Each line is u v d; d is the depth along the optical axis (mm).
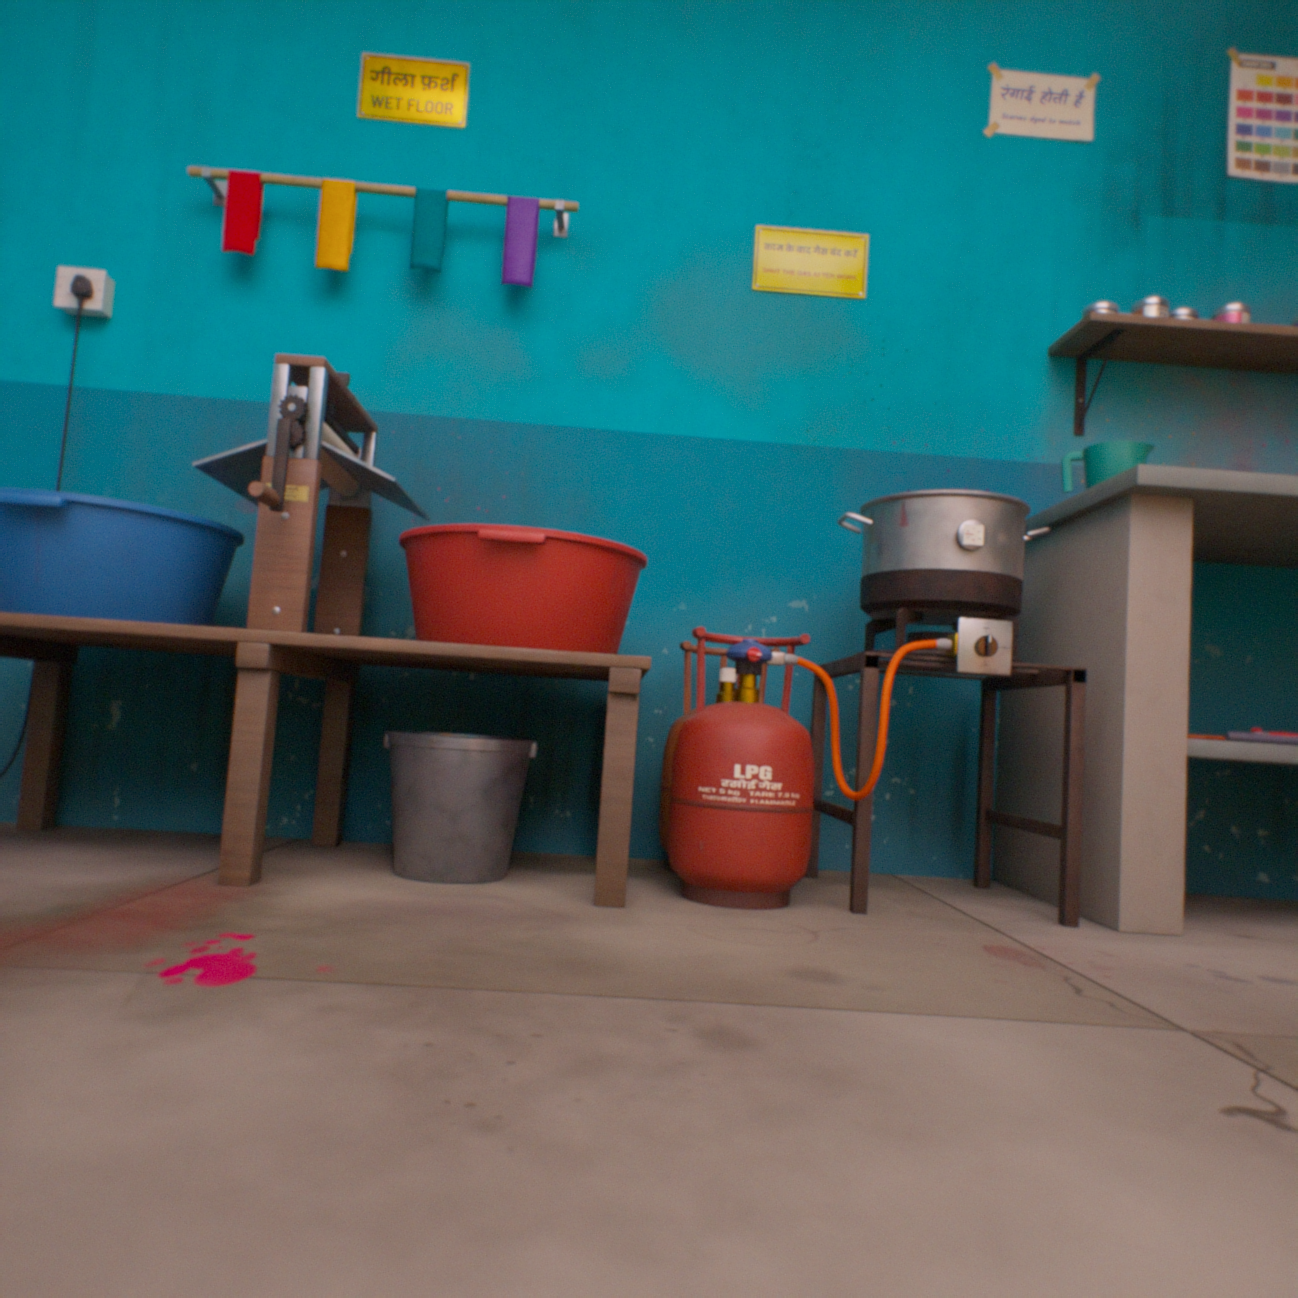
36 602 1603
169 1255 508
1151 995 1204
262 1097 714
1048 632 1954
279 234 2184
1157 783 1642
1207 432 2246
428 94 2218
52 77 2186
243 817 1518
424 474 2158
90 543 1608
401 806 1675
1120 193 2279
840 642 2172
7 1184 571
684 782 1634
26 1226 528
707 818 1591
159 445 2137
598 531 2166
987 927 1582
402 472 2156
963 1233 583
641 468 2181
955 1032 989
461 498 2158
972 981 1209
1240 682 2206
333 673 1884
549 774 2121
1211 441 2245
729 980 1133
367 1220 553
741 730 1597
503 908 1470
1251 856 2178
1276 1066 955
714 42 2262
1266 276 2280
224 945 1145
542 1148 658
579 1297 493
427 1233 543
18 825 1964
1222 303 2271
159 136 2188
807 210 2243
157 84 2196
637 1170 635
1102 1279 545
